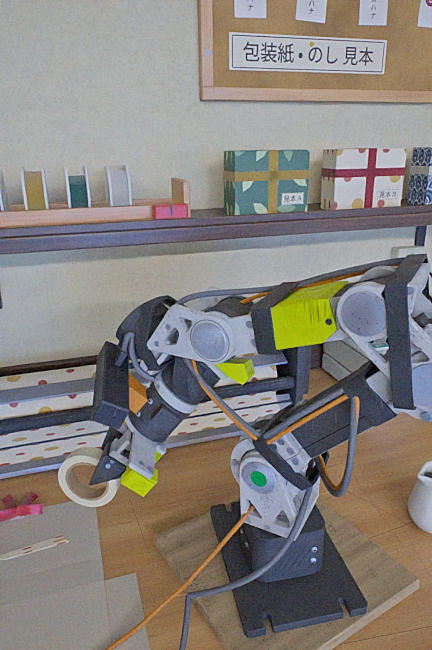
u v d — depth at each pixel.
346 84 0.900
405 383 0.393
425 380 0.386
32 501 0.680
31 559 0.586
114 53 0.785
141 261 0.905
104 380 0.506
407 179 1.013
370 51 0.893
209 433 0.808
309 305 0.422
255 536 0.512
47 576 0.562
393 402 0.404
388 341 0.389
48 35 0.752
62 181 0.823
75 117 0.798
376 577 0.540
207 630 0.499
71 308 0.894
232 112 0.868
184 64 0.820
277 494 0.493
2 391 0.757
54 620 0.510
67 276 0.874
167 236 0.701
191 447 0.801
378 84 0.918
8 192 0.804
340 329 0.419
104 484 0.716
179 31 0.802
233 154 0.760
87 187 0.697
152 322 0.539
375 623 0.504
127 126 0.825
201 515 0.634
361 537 0.595
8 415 0.752
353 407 0.421
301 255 0.997
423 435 0.825
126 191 0.718
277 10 0.825
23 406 0.759
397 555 0.586
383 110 0.950
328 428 0.451
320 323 0.422
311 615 0.487
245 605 0.499
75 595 0.538
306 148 0.929
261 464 0.490
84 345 0.924
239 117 0.874
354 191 0.838
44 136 0.793
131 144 0.836
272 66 0.851
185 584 0.515
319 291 0.448
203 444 0.809
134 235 0.687
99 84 0.793
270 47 0.840
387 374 0.401
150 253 0.905
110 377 0.517
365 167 0.829
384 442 0.807
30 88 0.767
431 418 0.406
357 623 0.490
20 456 0.747
